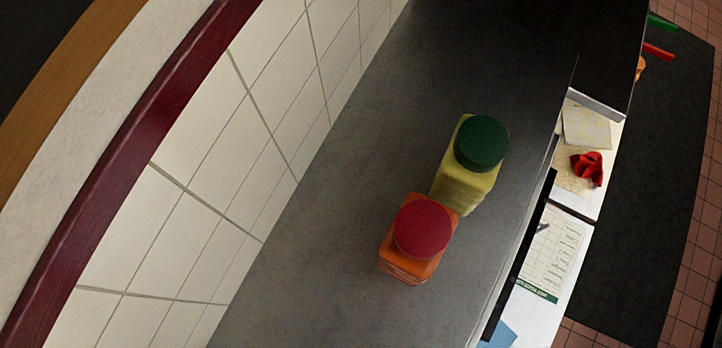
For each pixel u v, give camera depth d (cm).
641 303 209.7
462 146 50.0
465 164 51.2
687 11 281.3
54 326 26.5
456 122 72.4
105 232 28.3
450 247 65.2
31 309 23.2
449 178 53.4
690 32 273.0
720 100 253.9
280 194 63.3
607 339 205.0
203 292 51.3
